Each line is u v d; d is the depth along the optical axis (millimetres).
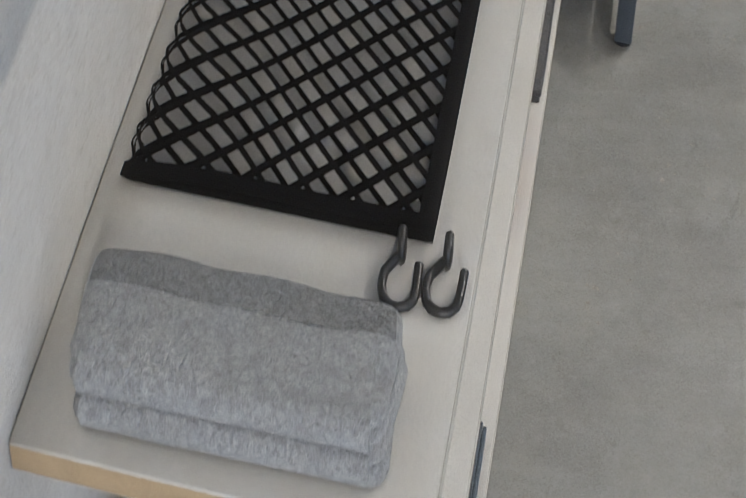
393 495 1007
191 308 1023
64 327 1074
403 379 1047
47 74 1016
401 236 1102
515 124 1565
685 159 3653
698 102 3760
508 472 3156
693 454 3192
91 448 1020
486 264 1463
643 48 3858
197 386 991
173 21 1247
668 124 3714
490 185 1159
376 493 1008
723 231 3532
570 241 3501
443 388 1056
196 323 1015
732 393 3281
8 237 981
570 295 3415
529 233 3510
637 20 3914
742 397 3276
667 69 3819
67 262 1102
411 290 1093
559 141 3671
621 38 3846
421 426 1038
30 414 1033
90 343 1003
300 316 1024
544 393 3268
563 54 3835
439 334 1081
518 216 1882
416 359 1068
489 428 1710
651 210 3560
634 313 3393
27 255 1020
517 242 1859
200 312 1021
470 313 1094
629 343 3347
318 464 999
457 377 1061
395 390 1011
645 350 3338
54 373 1052
